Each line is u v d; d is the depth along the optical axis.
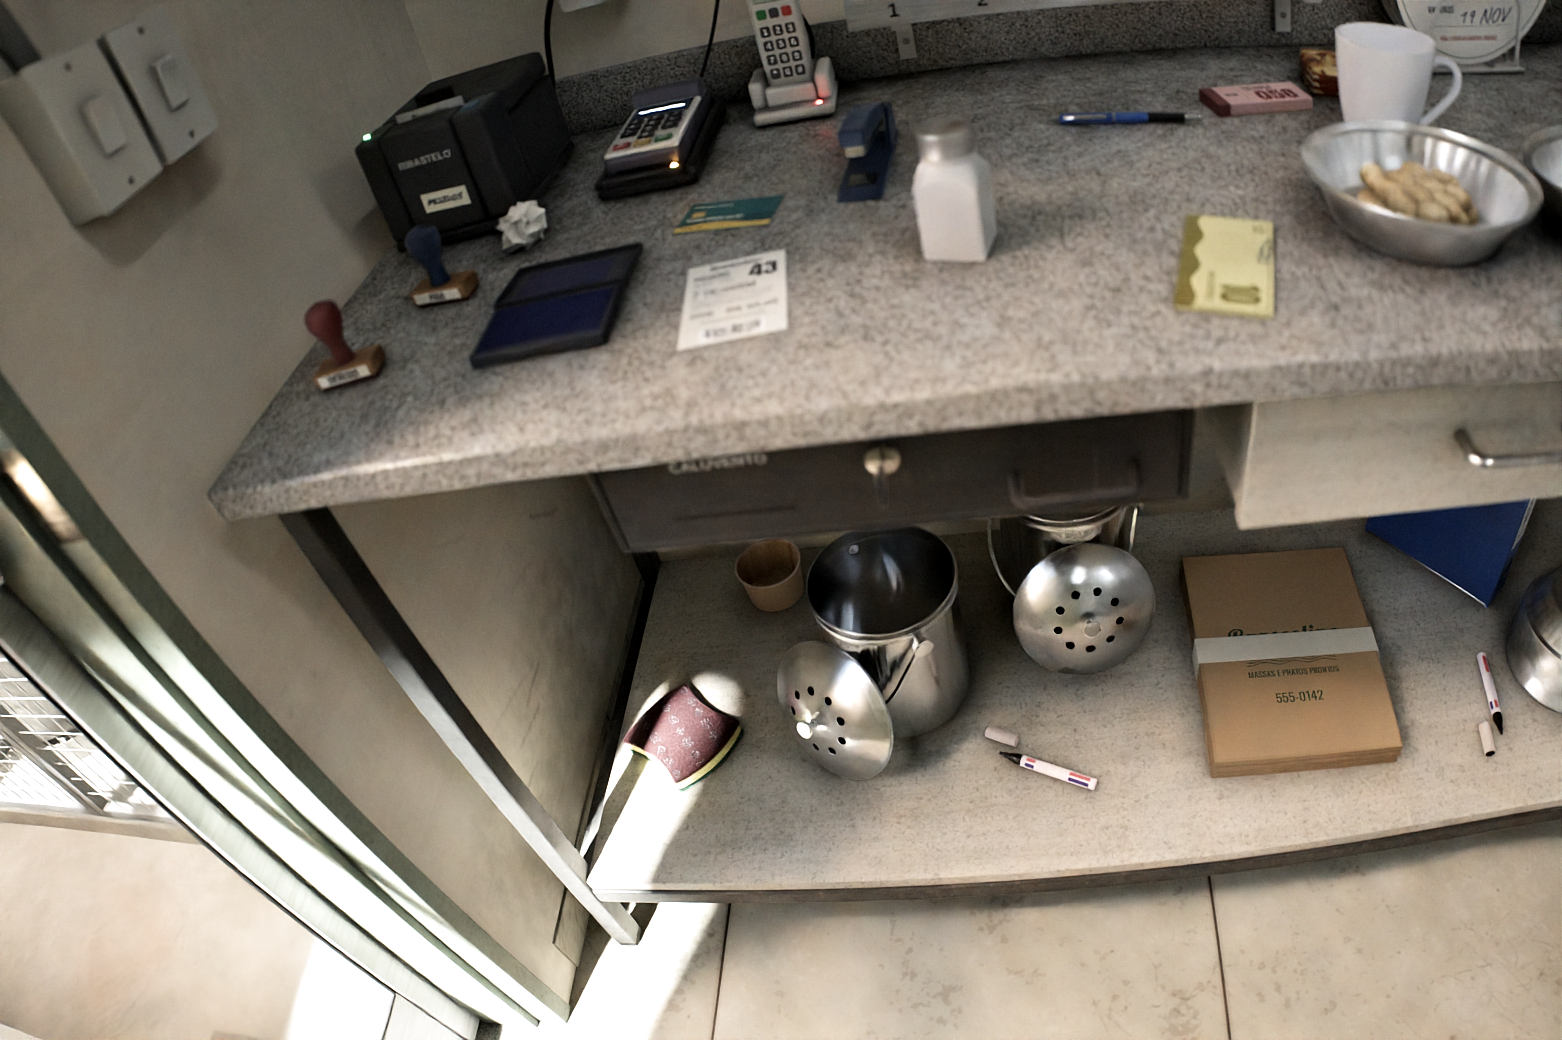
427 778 1.005
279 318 0.827
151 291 0.661
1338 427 0.586
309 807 0.827
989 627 1.323
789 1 0.876
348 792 0.867
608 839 1.200
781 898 1.131
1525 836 1.079
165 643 0.664
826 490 0.668
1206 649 1.171
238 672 0.741
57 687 0.661
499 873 1.124
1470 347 0.498
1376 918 1.072
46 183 0.550
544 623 1.331
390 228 0.892
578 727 1.399
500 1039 1.210
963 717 1.227
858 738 1.121
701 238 0.780
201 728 0.729
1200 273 0.596
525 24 1.057
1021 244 0.671
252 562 0.774
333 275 0.913
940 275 0.660
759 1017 1.183
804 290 0.681
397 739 0.961
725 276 0.719
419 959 1.064
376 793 0.911
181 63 0.630
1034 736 1.183
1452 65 0.632
